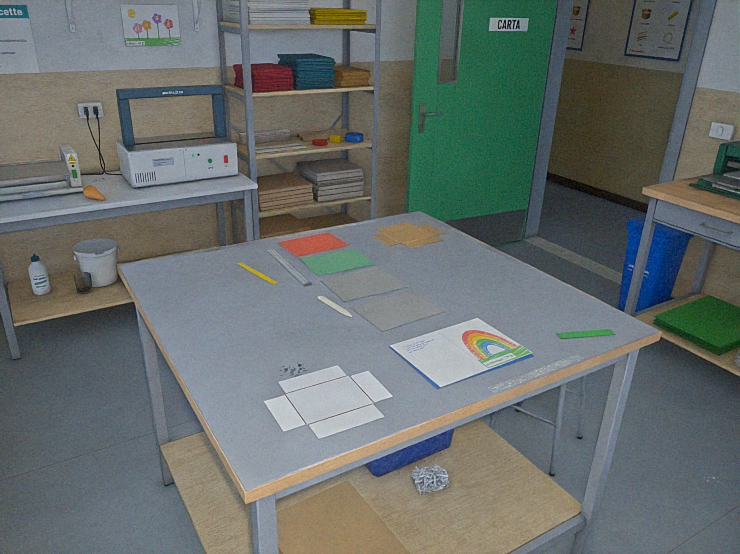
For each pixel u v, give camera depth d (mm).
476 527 1926
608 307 1796
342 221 4172
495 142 4255
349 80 3678
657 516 2249
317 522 1801
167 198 3130
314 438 1234
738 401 2914
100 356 3117
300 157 4113
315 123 4076
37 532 2108
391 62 4204
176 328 1617
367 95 4202
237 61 3658
